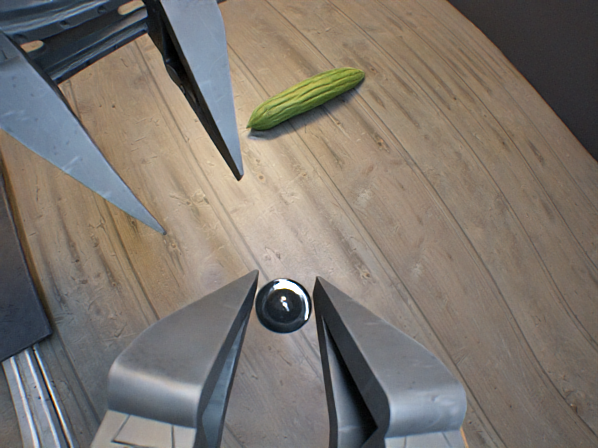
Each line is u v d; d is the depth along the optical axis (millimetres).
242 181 345
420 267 346
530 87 539
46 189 299
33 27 84
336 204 354
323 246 335
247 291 102
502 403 302
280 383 281
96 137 333
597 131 478
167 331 69
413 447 52
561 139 499
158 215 316
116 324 270
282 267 321
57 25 87
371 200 364
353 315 94
